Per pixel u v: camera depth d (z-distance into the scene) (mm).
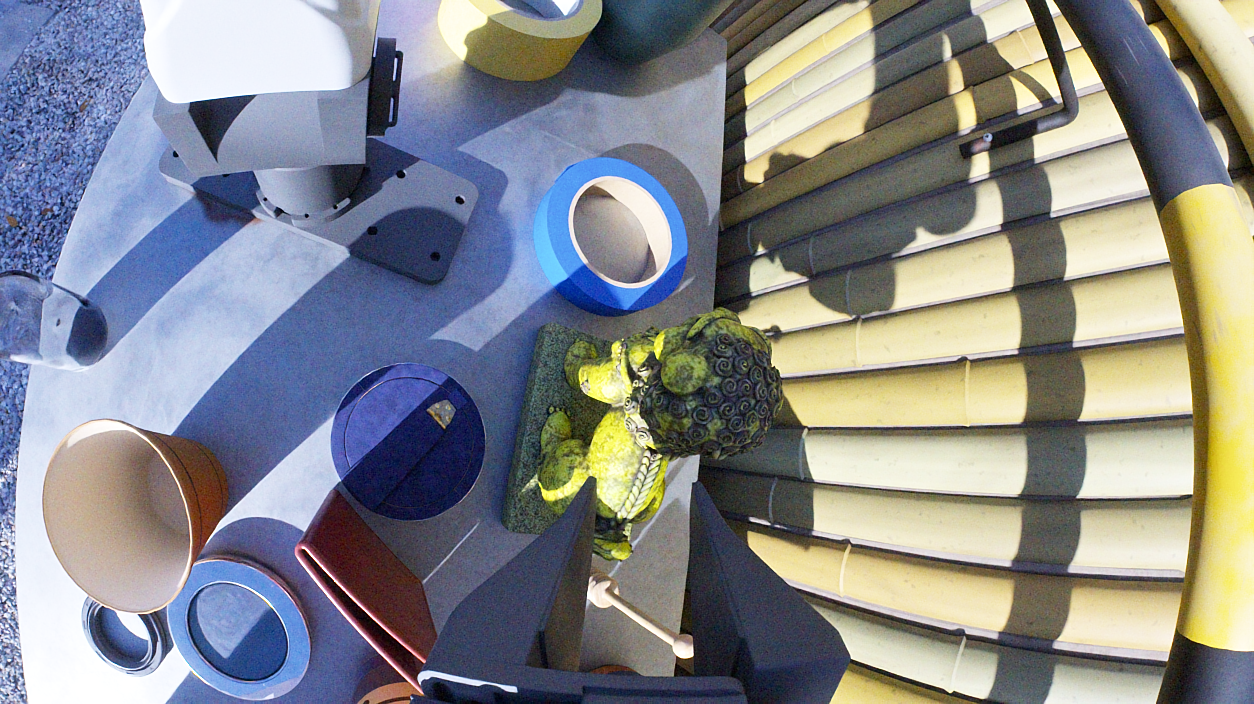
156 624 109
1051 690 142
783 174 435
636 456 204
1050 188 206
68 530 63
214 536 146
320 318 196
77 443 71
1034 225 220
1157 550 121
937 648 215
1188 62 107
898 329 299
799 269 395
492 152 262
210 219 158
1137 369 152
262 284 177
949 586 223
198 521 105
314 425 190
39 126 311
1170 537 116
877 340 313
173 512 131
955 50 273
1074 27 100
